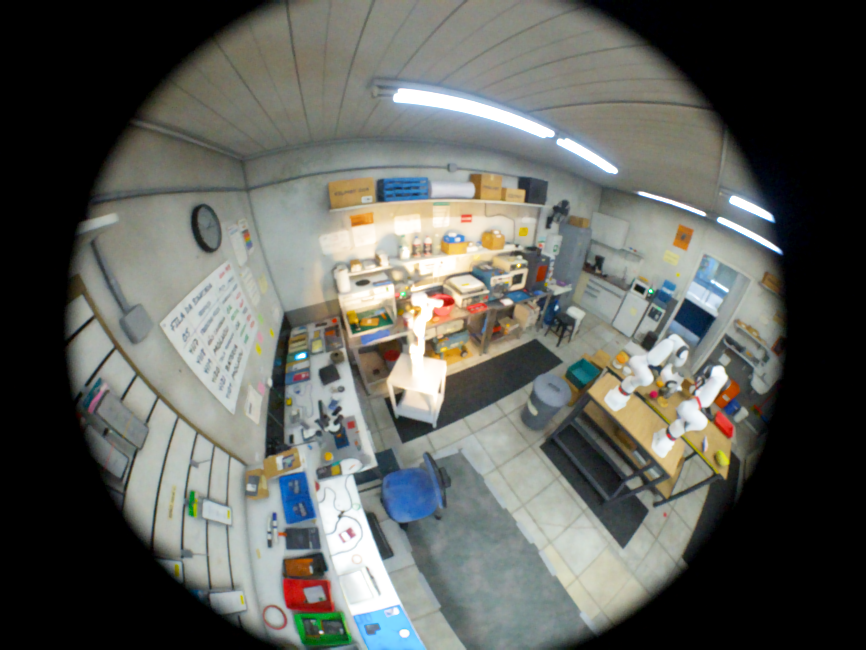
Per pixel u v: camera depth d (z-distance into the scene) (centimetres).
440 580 89.1
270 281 176.6
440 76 53.1
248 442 75.0
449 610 67.2
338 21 18.0
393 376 183.5
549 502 133.2
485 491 151.5
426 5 15.9
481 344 286.4
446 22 22.0
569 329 343.4
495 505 139.6
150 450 22.1
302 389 149.9
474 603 70.6
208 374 62.6
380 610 40.1
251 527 42.4
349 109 80.7
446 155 184.5
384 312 237.9
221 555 23.2
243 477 57.3
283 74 34.3
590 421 195.1
